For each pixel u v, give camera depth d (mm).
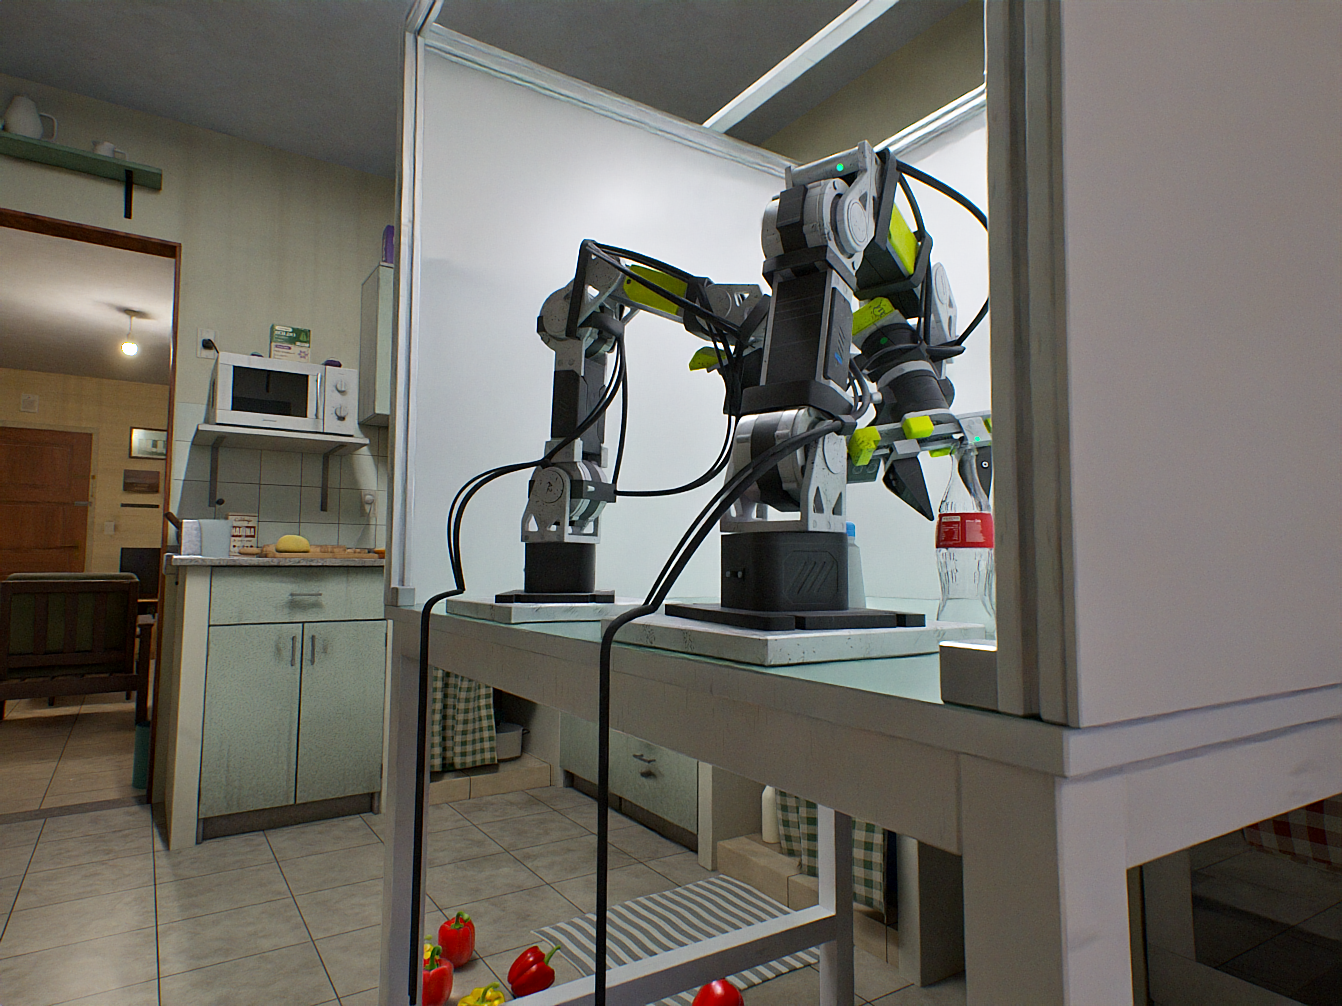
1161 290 356
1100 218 331
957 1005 1647
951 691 354
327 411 3040
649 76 2847
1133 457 335
